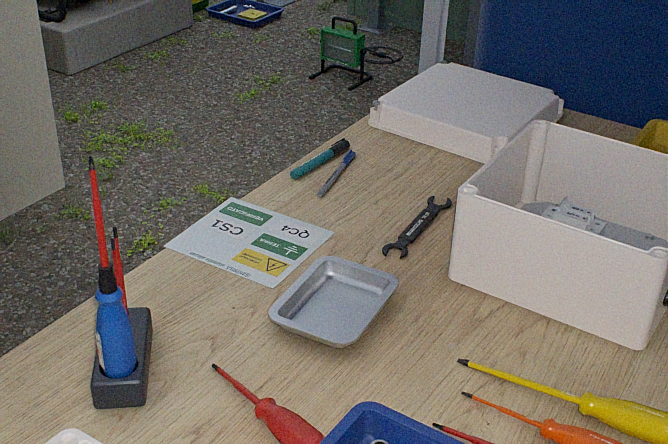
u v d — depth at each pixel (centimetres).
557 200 134.6
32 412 95.2
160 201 287.4
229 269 118.7
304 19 440.6
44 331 106.8
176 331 107.5
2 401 96.5
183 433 93.3
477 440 92.1
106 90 360.5
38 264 255.4
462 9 412.7
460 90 161.1
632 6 160.3
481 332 109.1
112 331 91.6
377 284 115.0
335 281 116.7
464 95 159.2
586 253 104.9
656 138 154.5
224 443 92.2
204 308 111.5
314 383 100.4
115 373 94.4
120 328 91.8
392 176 142.1
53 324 107.9
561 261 107.3
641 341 106.3
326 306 112.1
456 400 98.7
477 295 115.5
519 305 113.9
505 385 101.0
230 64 388.0
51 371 100.8
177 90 362.2
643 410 93.4
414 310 112.4
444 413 96.9
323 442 87.4
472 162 147.0
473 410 97.5
